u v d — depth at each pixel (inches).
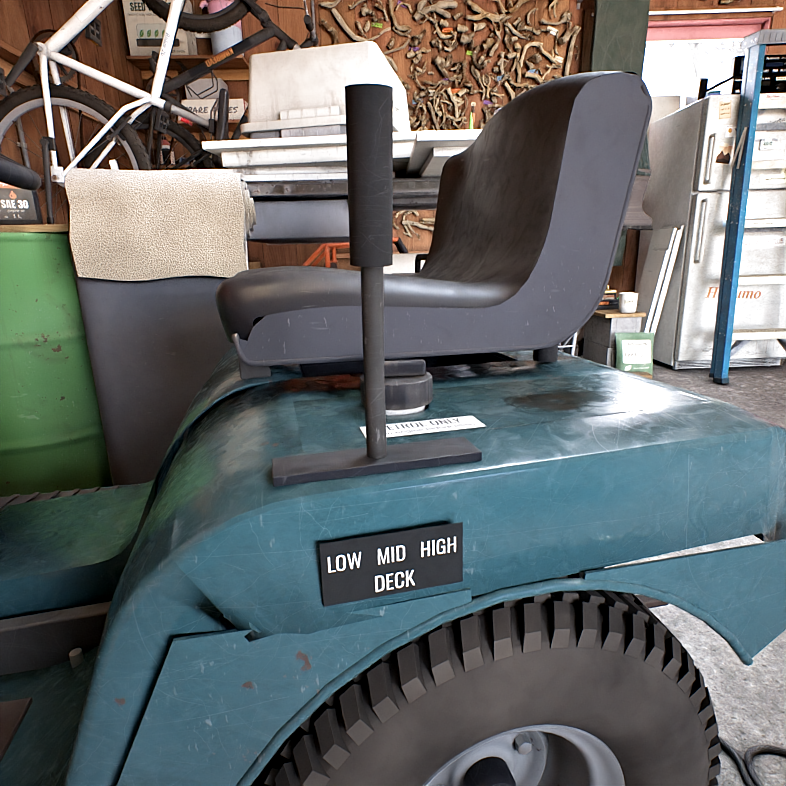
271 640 14.55
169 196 48.39
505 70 139.64
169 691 14.43
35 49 72.63
